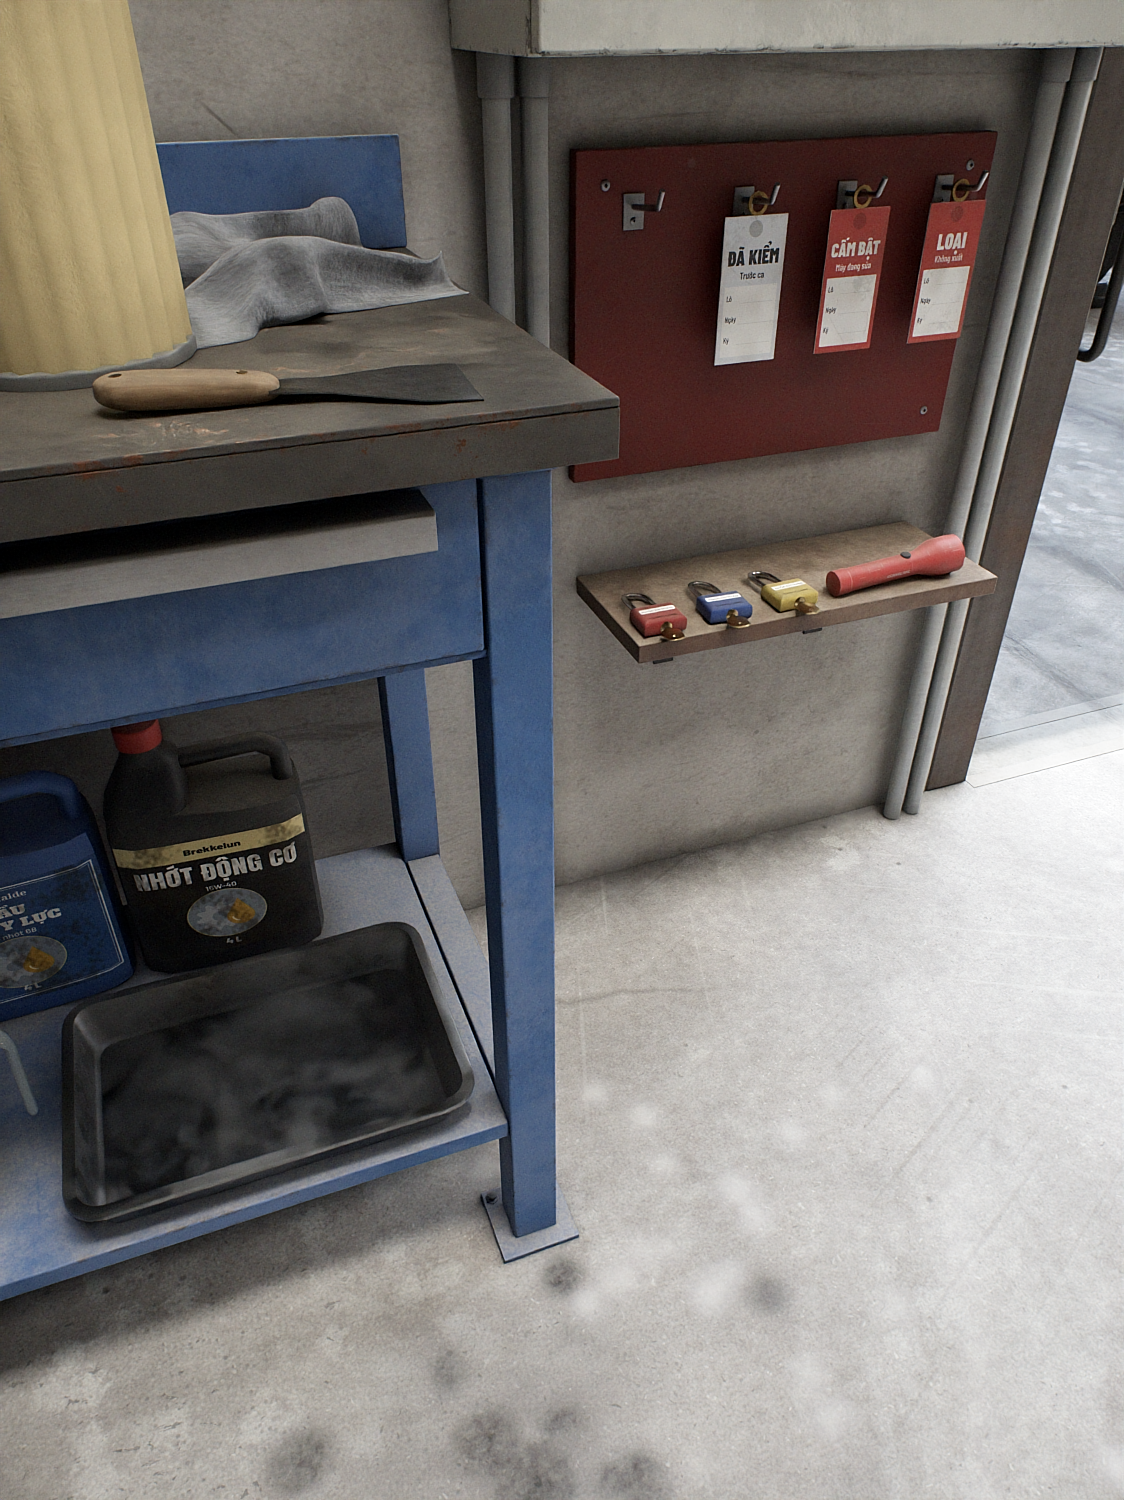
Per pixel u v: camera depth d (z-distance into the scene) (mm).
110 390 565
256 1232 1102
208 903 1095
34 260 584
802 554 1312
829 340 1161
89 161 579
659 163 1030
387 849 1306
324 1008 1097
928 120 1123
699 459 1219
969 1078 1257
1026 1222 1109
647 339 1120
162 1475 920
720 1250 1085
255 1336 1016
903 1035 1310
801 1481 915
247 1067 1037
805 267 1140
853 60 1063
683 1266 1071
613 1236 1097
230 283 734
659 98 1017
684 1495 907
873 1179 1150
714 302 1125
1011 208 1213
